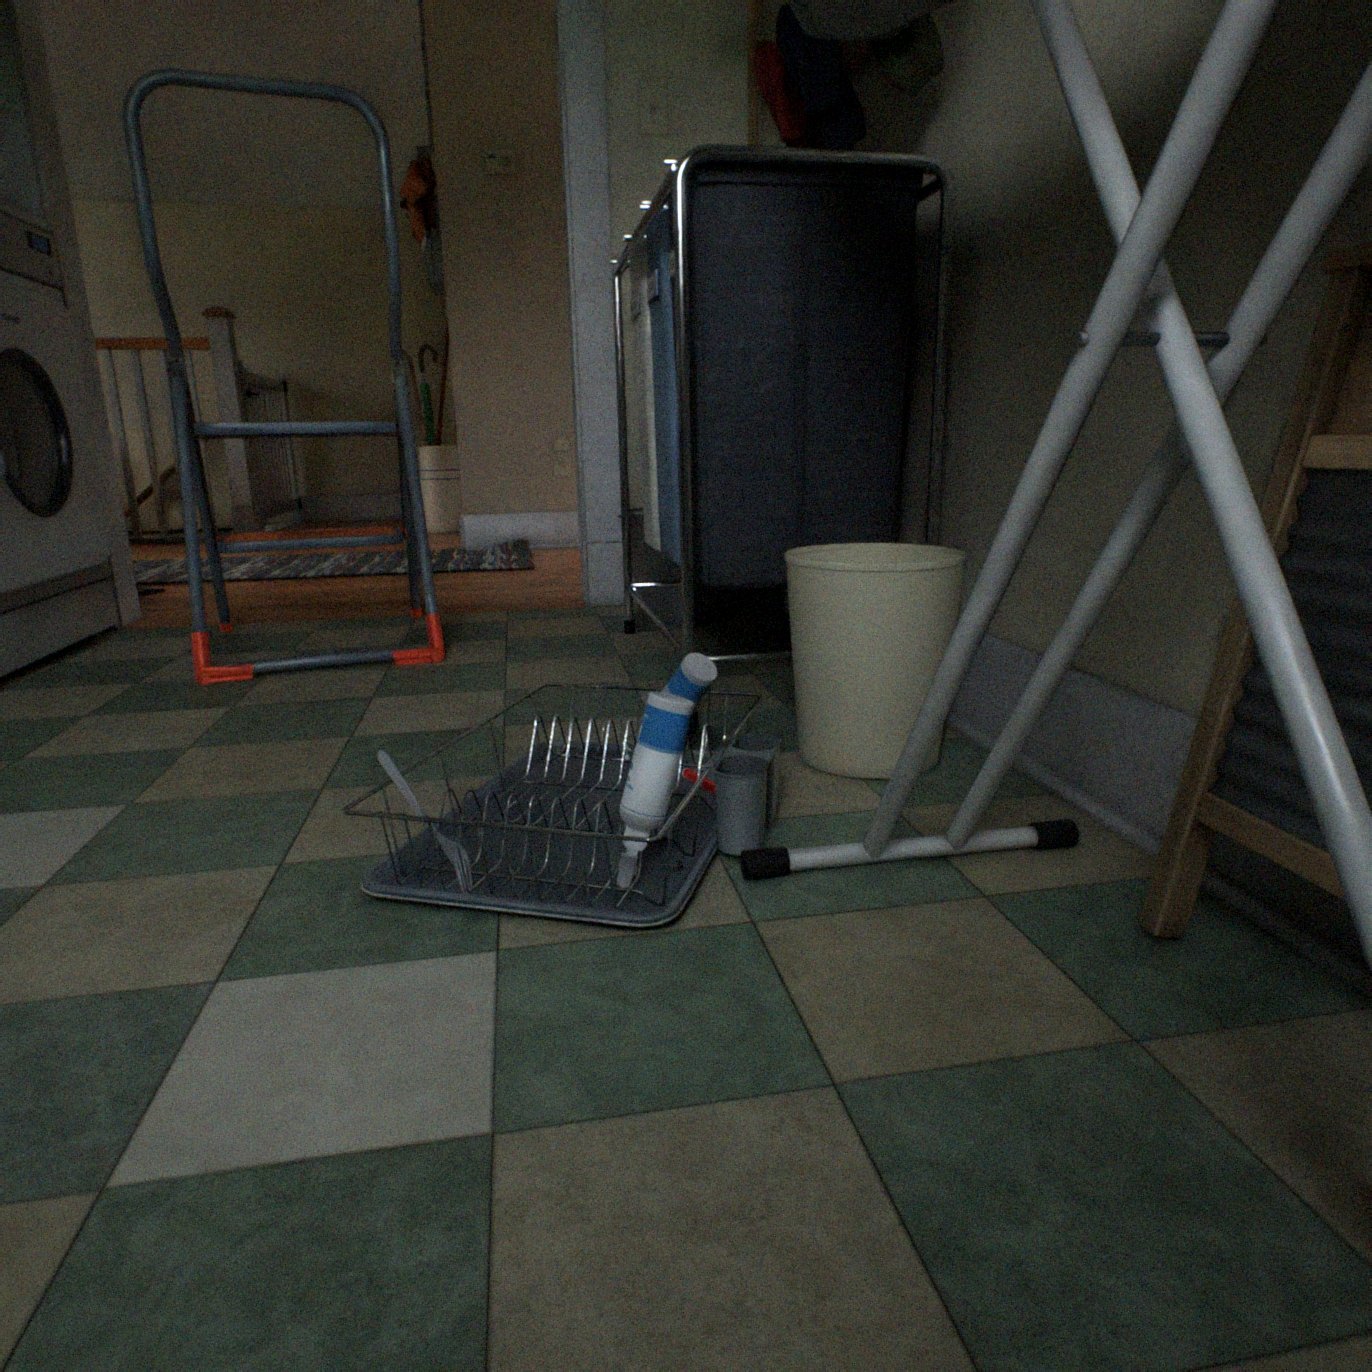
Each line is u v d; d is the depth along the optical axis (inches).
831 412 54.30
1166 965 30.64
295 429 73.03
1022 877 36.89
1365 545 26.30
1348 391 27.79
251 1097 25.19
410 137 192.54
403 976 30.80
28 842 41.93
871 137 65.19
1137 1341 17.99
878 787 46.64
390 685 68.21
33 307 74.57
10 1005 29.59
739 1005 28.90
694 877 35.83
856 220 51.77
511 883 37.00
